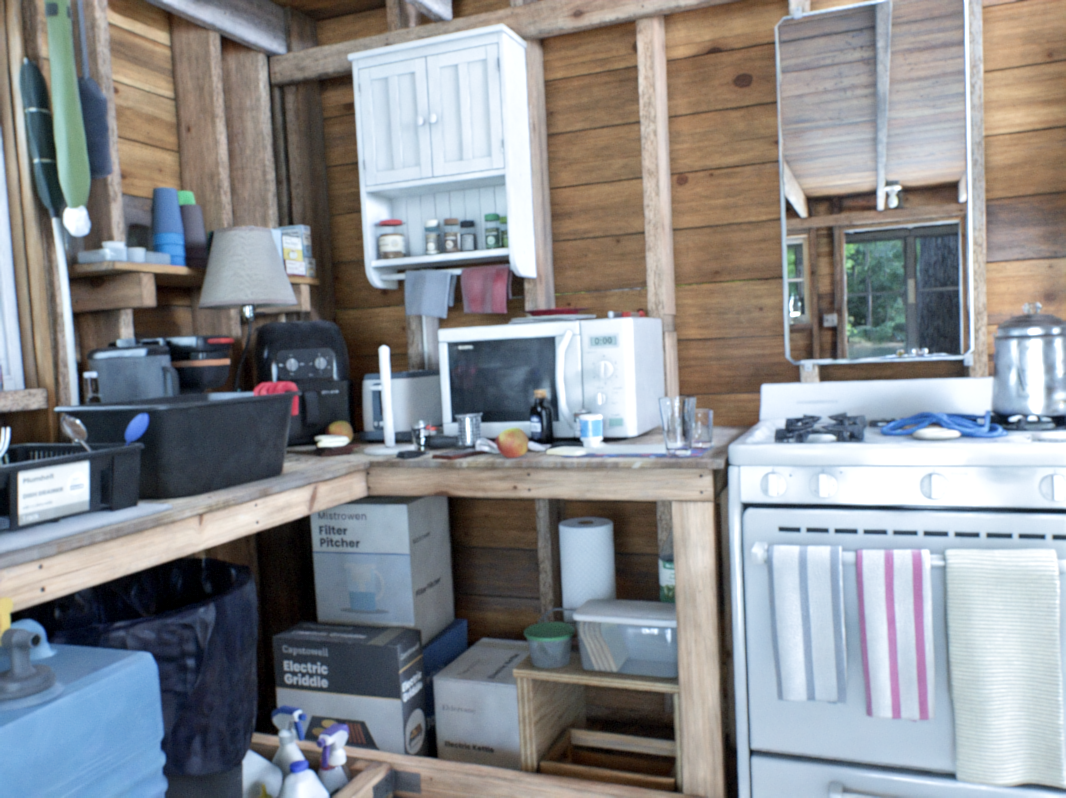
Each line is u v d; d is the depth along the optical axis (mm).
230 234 2244
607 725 2606
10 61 2017
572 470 1896
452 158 2510
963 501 1624
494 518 2889
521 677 2042
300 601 2930
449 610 2582
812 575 1651
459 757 2296
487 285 2543
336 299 3044
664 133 2530
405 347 2960
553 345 2204
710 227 2559
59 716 1103
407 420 2433
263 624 2971
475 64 2461
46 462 1346
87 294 2229
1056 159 2229
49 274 2069
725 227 2542
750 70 2482
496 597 2910
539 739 2087
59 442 2090
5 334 2040
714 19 2507
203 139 2628
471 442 2181
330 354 2472
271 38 2785
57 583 1299
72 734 1120
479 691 2259
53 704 1102
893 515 1661
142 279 2165
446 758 2311
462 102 2477
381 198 2699
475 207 2654
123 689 1200
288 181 2921
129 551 1424
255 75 2804
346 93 2964
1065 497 1556
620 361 2139
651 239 2474
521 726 2064
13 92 2022
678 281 2605
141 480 1627
